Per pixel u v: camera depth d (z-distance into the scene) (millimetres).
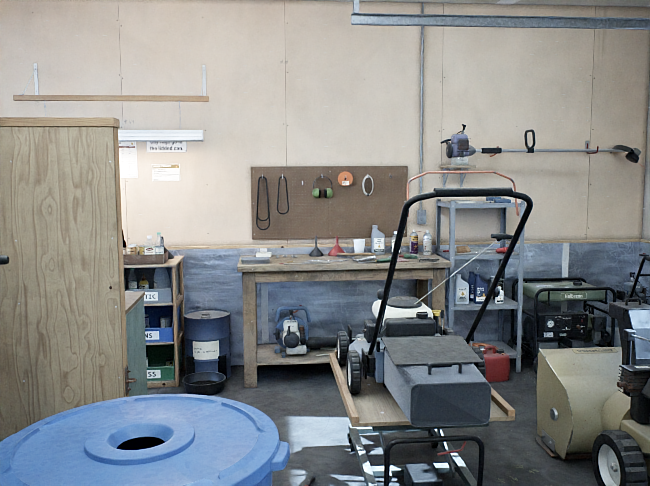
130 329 2934
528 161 5126
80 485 1383
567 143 5140
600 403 3273
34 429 1670
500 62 5019
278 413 4062
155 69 4784
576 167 5168
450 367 2554
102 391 2751
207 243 4960
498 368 4623
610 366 3523
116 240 2687
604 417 3215
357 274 4524
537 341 4919
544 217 5189
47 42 4694
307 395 4384
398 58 4942
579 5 5021
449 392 2400
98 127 2632
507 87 5046
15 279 2666
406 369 2535
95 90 4761
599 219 5234
